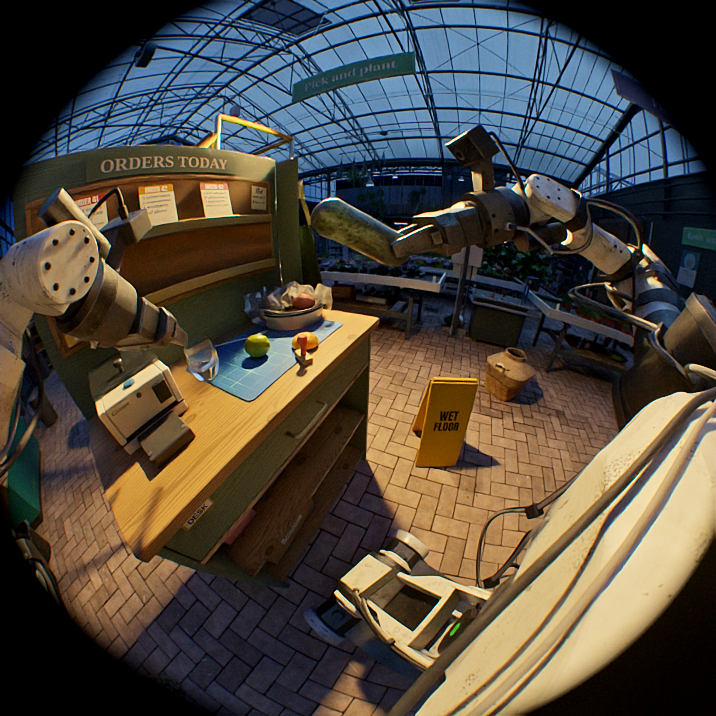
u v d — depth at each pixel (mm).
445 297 4741
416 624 203
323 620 457
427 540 860
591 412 1510
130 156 198
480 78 2222
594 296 4496
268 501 656
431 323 3308
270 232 761
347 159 7872
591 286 257
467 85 2637
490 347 2671
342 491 1125
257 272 772
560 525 81
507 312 2396
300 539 776
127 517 157
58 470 585
